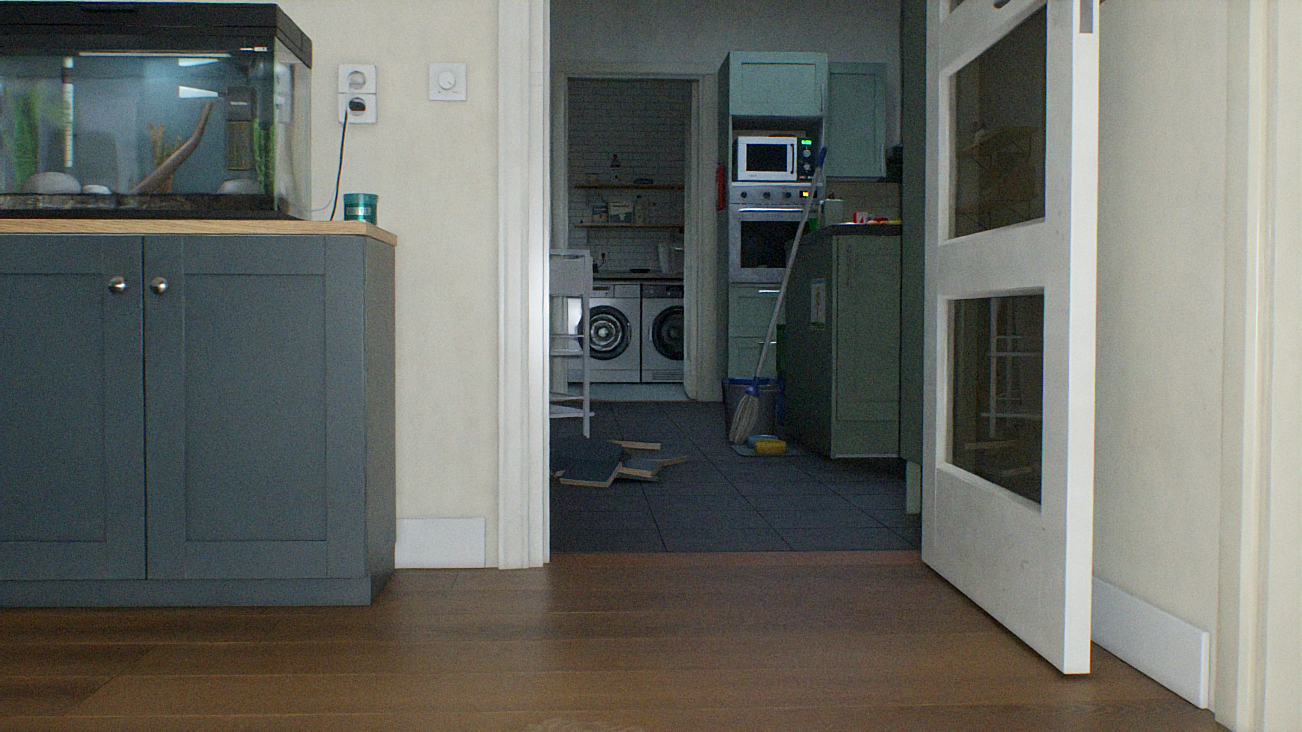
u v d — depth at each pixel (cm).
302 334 224.0
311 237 222.8
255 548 224.0
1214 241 168.5
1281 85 152.9
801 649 200.9
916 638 207.8
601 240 1073.1
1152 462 186.8
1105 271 203.7
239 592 229.0
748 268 742.7
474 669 188.7
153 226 220.5
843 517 335.3
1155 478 185.8
